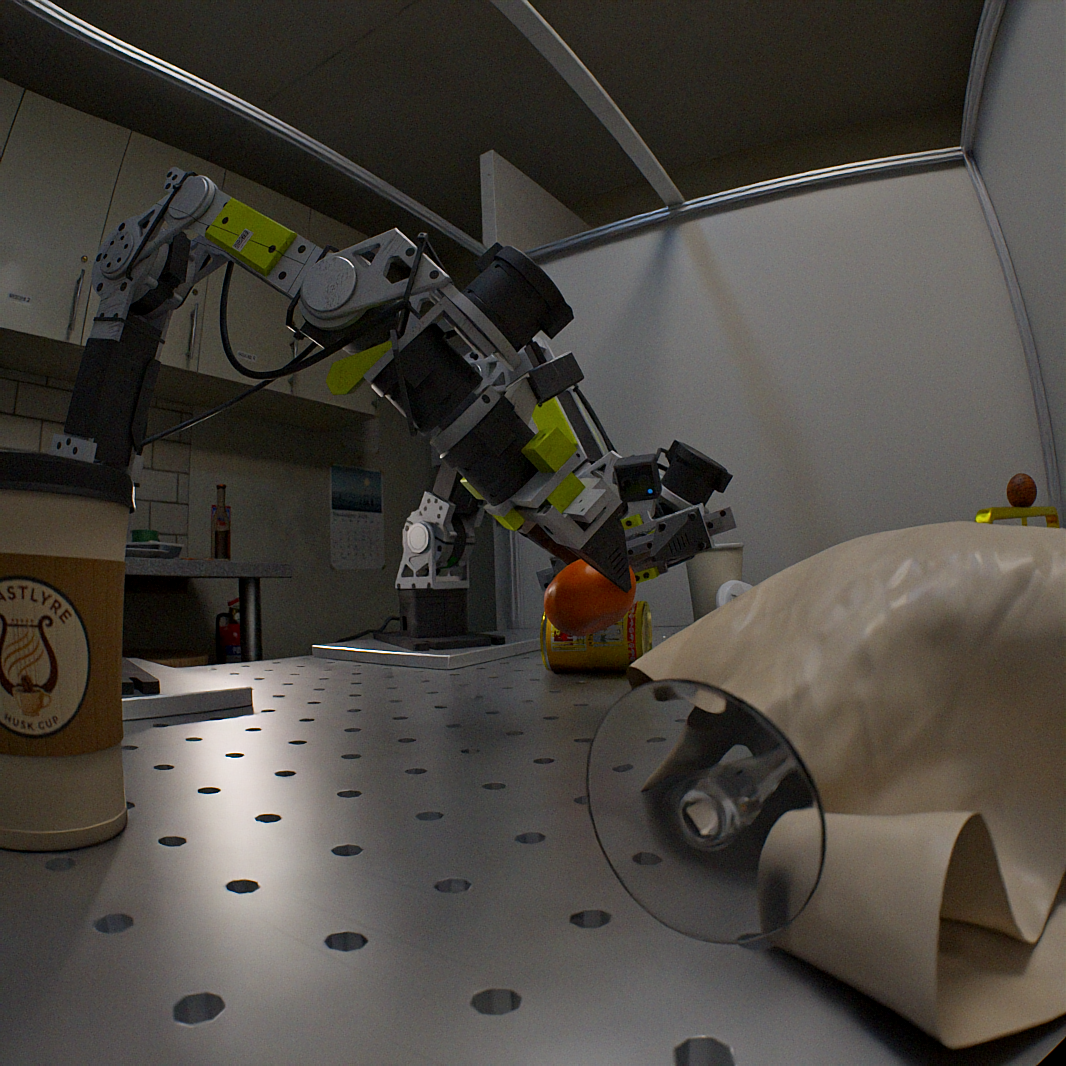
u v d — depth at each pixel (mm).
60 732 177
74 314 1352
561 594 435
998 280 834
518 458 422
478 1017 109
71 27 564
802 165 1907
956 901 105
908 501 919
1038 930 102
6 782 162
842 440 996
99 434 467
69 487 191
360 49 1552
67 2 1123
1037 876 115
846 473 987
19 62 1261
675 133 1995
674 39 1524
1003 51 588
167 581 1828
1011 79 588
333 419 2320
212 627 1974
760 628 228
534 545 1319
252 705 498
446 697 550
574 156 2154
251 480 2190
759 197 1115
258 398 2000
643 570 596
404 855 211
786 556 1032
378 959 135
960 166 872
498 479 424
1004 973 93
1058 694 123
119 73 1417
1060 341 653
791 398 1056
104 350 460
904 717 158
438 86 1754
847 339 1004
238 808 250
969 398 866
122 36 1277
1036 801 125
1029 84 549
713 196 1150
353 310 415
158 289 497
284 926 149
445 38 1539
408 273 2966
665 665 244
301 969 126
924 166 916
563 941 145
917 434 919
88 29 584
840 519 985
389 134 1980
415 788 295
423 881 189
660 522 566
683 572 1136
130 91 1511
